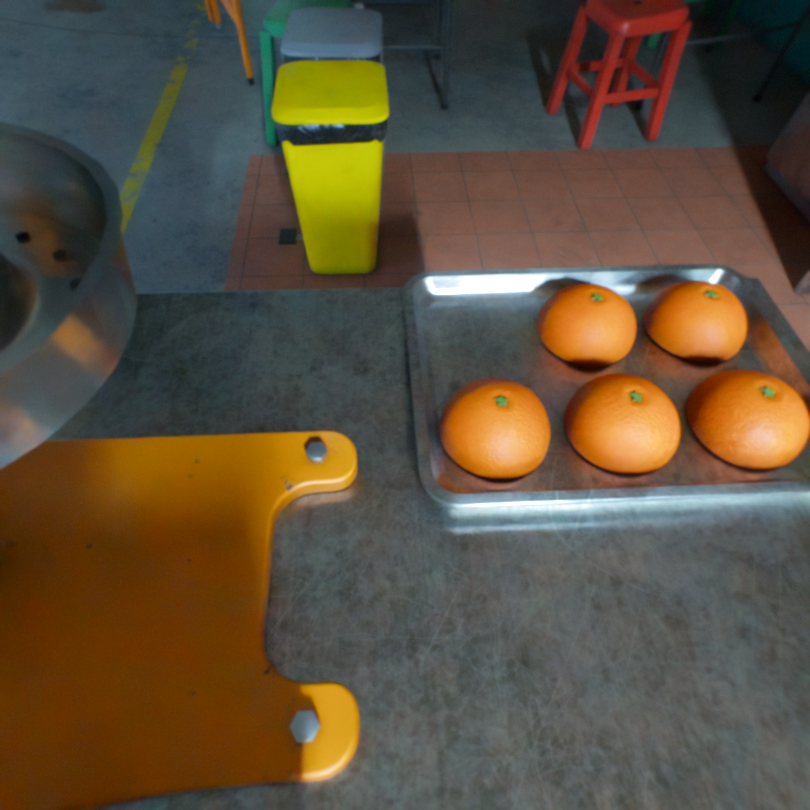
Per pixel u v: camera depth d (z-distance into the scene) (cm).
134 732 26.7
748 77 277.6
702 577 33.0
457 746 27.7
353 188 161.3
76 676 28.2
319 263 183.6
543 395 40.8
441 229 203.6
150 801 26.4
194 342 43.9
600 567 33.3
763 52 291.9
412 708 28.7
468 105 261.0
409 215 208.6
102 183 15.9
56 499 34.0
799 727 28.8
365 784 26.7
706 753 27.8
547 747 27.7
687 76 280.4
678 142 242.6
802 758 28.1
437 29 280.0
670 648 30.5
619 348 41.7
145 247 195.3
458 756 27.4
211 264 190.2
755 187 221.8
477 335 44.4
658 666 30.0
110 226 14.7
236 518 33.4
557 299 43.1
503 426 35.0
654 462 36.1
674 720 28.5
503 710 28.6
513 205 213.0
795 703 29.3
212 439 36.8
